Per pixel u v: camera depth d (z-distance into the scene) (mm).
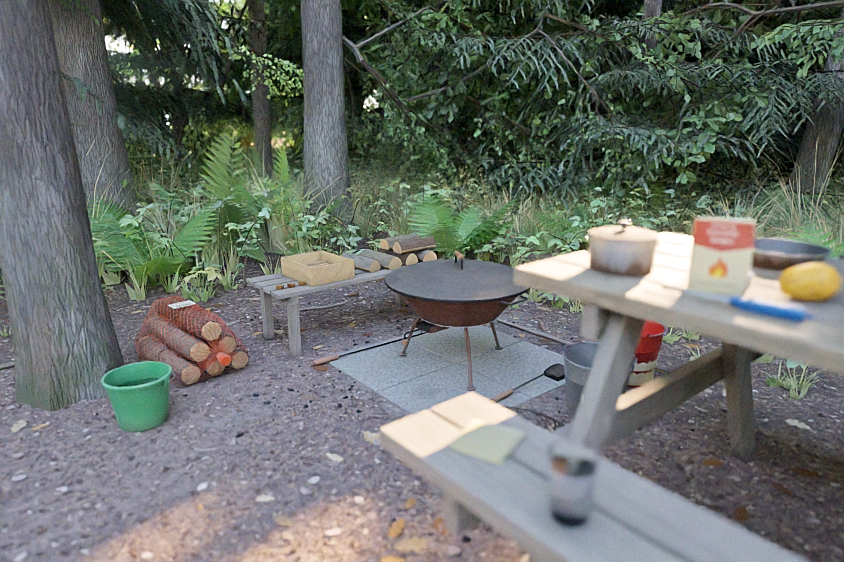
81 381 2320
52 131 2110
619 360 1272
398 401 2313
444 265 2559
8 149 2051
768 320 1031
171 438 2050
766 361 2682
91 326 2309
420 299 2299
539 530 933
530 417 2119
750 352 1863
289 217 5192
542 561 917
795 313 1014
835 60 3484
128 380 2207
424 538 1557
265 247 4886
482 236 4305
